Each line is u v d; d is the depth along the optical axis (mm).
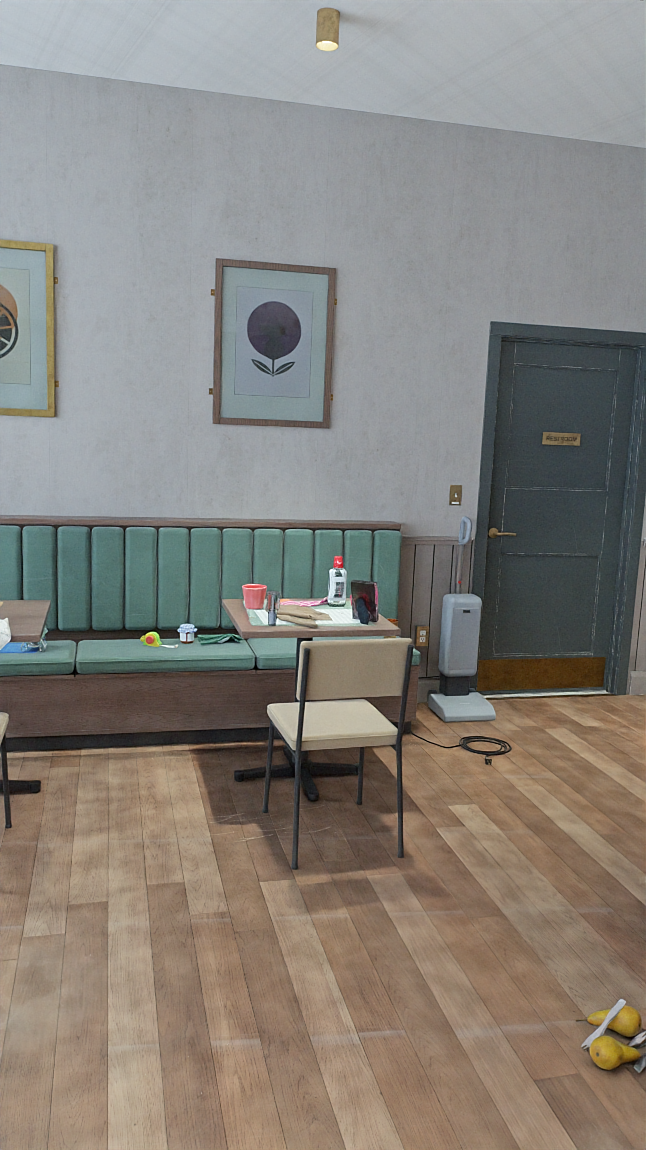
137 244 4380
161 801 3662
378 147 4575
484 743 4505
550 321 4953
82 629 4436
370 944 2708
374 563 4744
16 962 2547
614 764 4289
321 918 2840
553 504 5229
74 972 2512
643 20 3422
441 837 3442
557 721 4900
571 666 5438
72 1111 2010
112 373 4453
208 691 4274
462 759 4273
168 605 4511
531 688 5398
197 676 4249
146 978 2498
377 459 4852
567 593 5365
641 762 4330
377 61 3907
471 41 3668
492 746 4467
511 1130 2008
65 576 4367
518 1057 2245
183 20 3585
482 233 4779
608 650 5482
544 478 5203
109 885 2987
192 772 3978
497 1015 2402
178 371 4527
